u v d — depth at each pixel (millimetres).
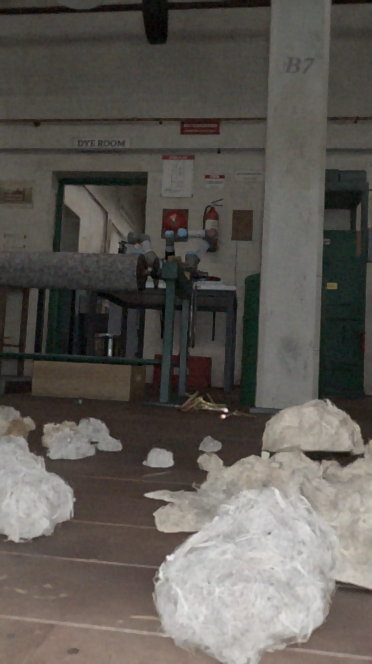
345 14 4948
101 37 5221
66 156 5159
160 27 4869
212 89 5044
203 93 5051
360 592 382
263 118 4873
